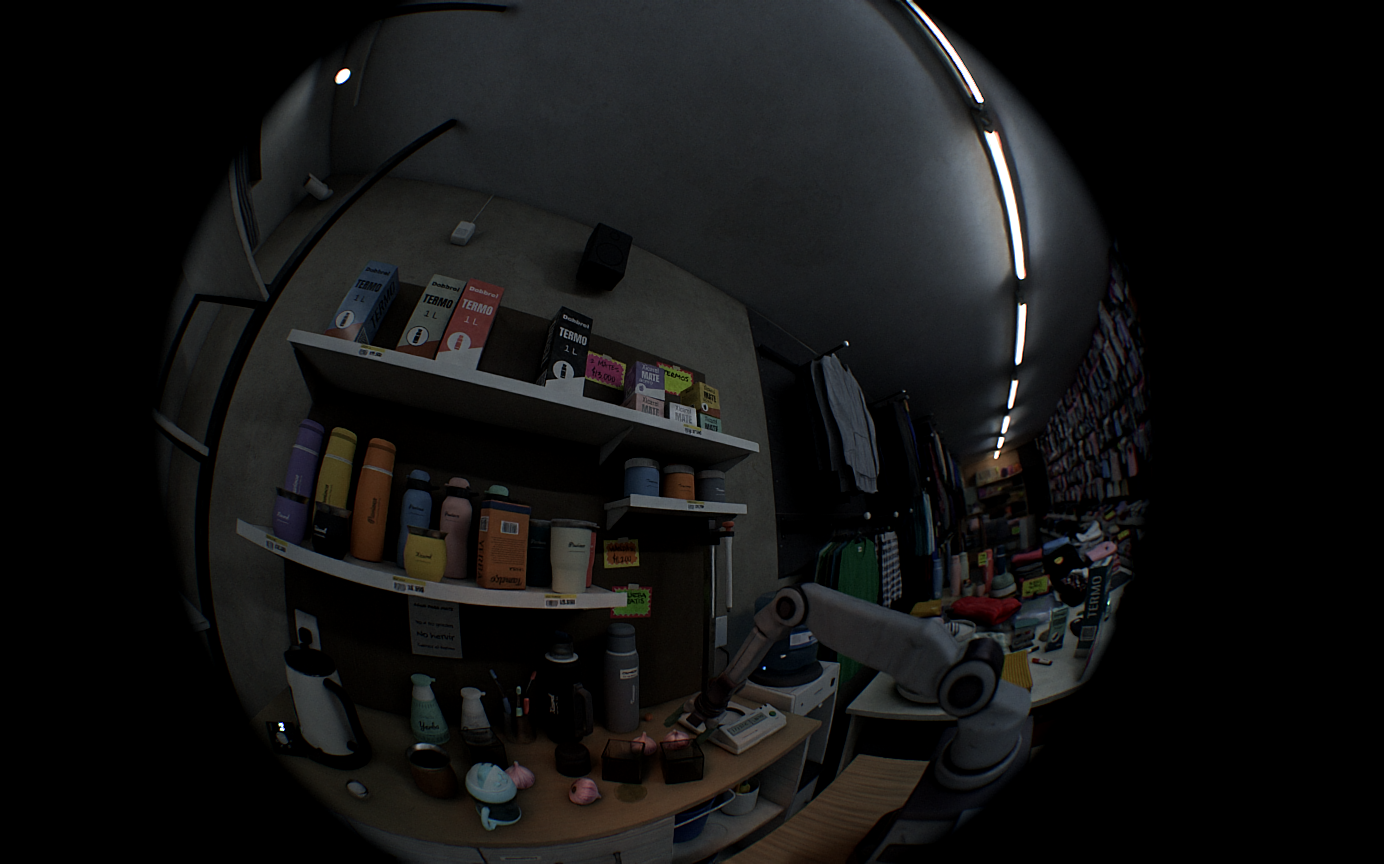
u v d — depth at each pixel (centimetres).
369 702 31.2
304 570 34.8
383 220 66.9
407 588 36.4
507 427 77.0
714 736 49.5
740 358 146.9
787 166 85.9
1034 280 75.3
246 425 30.4
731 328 151.7
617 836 18.3
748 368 148.0
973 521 441.2
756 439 133.8
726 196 104.6
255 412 33.3
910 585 159.7
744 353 150.5
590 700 51.5
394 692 37.2
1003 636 49.3
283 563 31.4
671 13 28.5
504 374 81.0
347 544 35.3
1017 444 425.9
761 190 99.3
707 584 77.7
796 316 174.2
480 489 68.8
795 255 130.6
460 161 76.9
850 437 120.1
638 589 82.6
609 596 55.6
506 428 77.2
